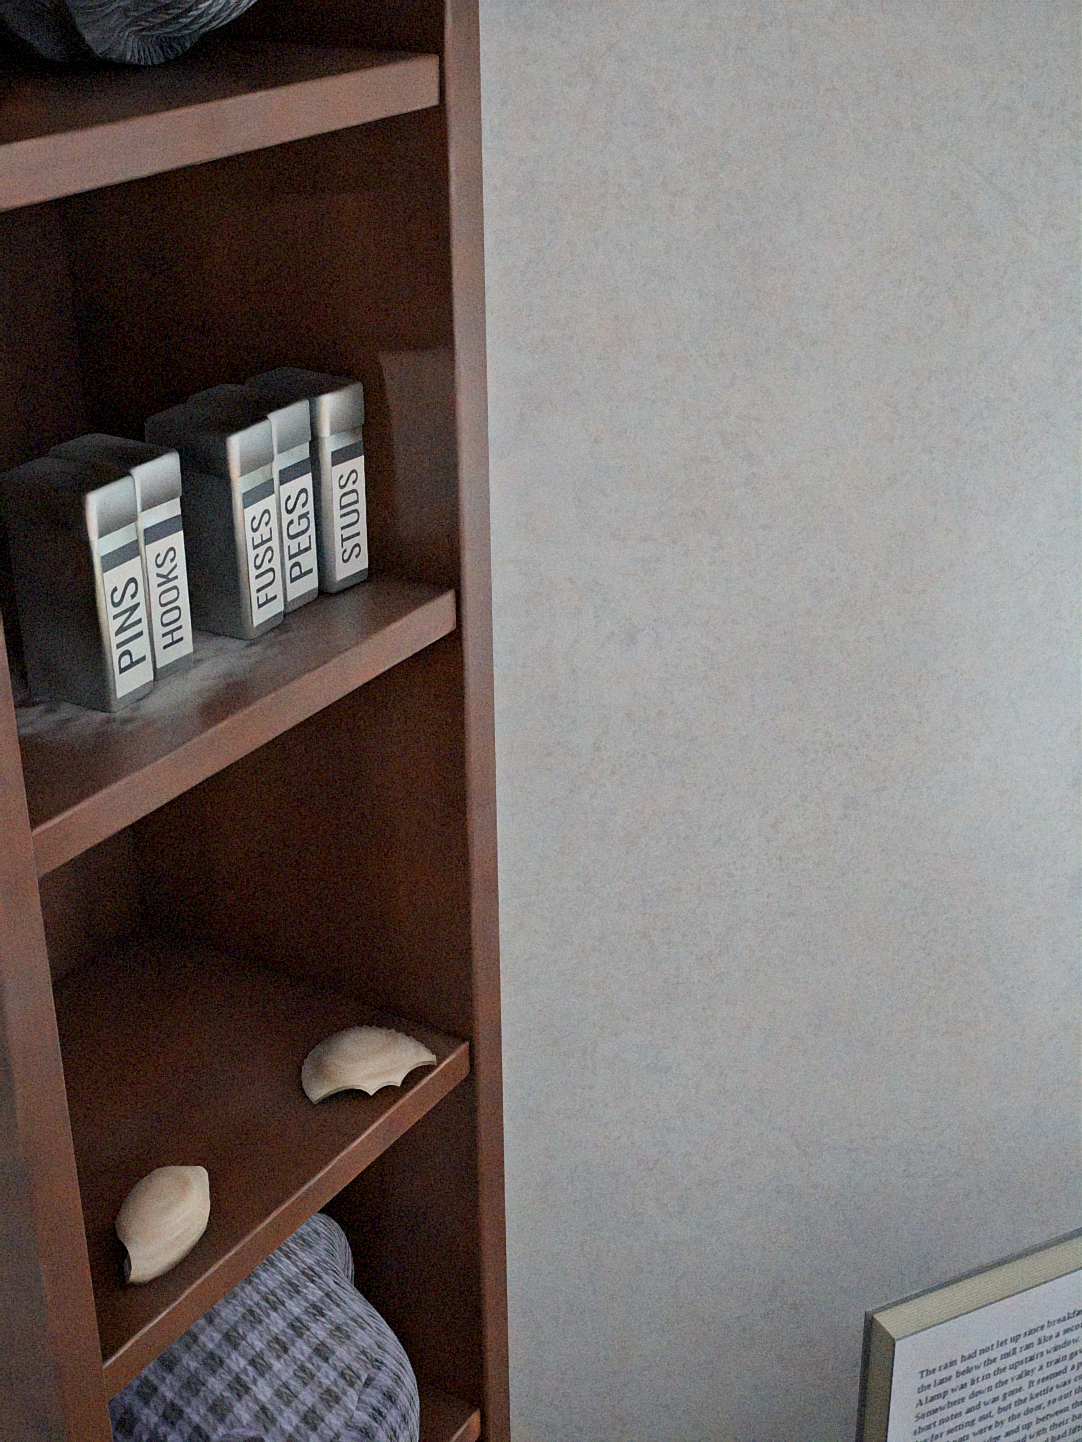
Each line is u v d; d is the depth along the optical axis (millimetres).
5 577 687
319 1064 724
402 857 734
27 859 519
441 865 725
